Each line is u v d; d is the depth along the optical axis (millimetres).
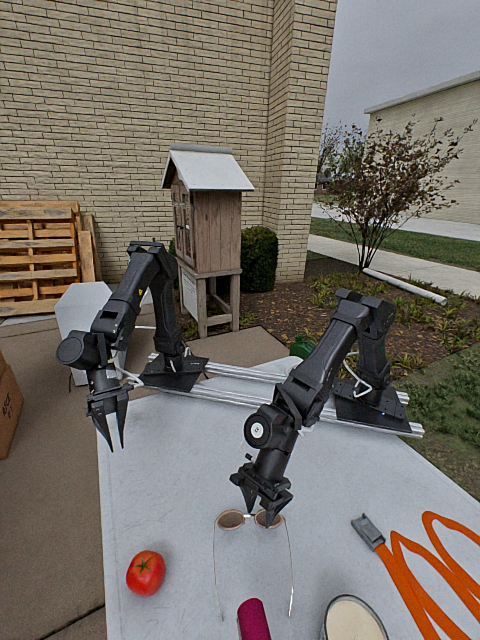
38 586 1047
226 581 491
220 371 1022
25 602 1006
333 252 6500
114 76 3246
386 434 792
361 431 799
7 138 3208
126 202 3814
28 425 1737
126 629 436
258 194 4269
